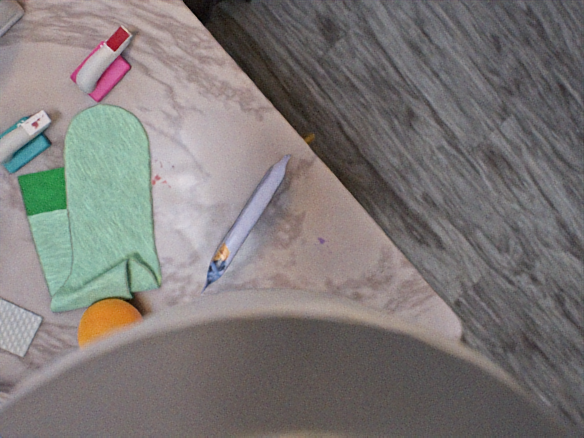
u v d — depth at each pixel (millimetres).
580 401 1453
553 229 1359
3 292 507
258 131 502
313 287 534
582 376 1441
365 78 1250
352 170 1286
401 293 543
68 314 516
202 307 85
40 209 494
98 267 506
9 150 454
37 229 497
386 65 1250
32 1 465
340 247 529
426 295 546
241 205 513
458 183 1315
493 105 1289
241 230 463
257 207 460
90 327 460
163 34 480
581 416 1462
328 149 1272
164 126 494
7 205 493
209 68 488
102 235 501
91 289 482
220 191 509
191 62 486
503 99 1289
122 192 495
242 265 523
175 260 516
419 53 1252
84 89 462
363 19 1227
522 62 1277
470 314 1379
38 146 478
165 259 515
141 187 499
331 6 1215
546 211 1349
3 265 502
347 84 1249
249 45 1214
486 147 1306
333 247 528
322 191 518
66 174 489
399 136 1282
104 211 498
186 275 520
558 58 1283
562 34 1274
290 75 1234
